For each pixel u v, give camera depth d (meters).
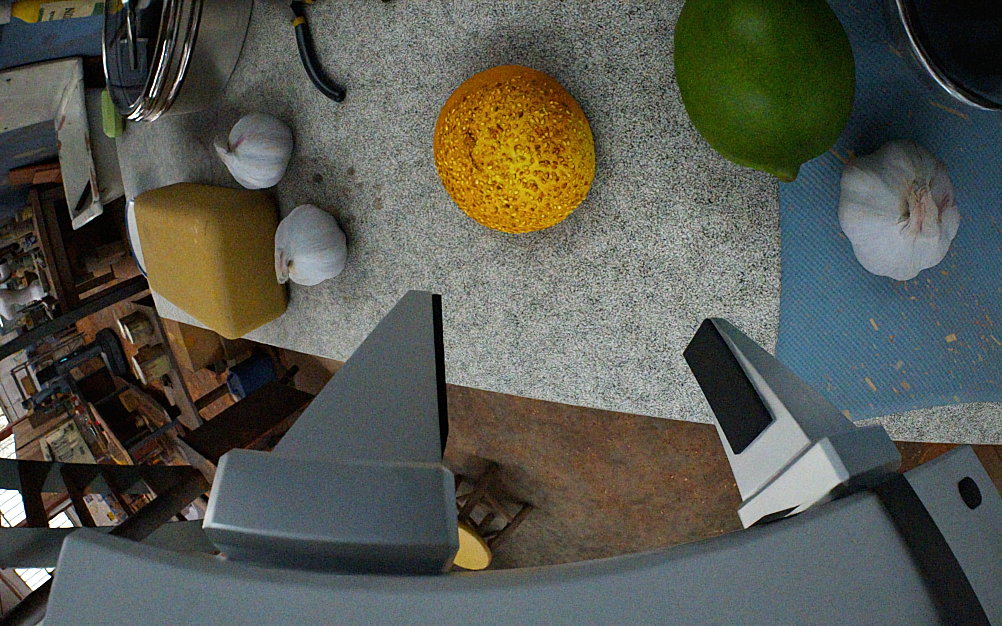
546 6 0.157
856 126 0.119
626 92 0.159
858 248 0.116
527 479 1.525
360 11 0.195
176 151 0.334
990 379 0.113
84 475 1.554
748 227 0.158
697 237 0.170
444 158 0.173
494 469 1.543
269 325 0.350
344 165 0.242
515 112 0.152
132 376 4.415
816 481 0.061
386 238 0.248
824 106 0.085
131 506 5.873
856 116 0.117
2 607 4.066
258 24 0.229
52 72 0.501
